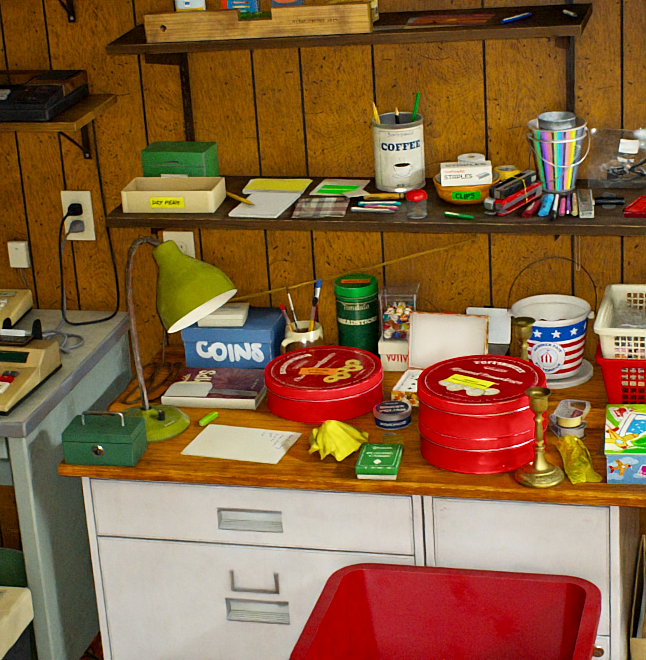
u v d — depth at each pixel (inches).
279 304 152.17
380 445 130.79
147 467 132.20
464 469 127.83
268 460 131.80
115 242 153.78
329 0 141.24
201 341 148.84
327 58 143.05
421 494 127.02
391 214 135.07
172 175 142.94
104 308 156.44
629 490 123.79
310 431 136.55
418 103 142.60
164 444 135.92
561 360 141.42
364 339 147.42
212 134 147.89
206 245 151.78
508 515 127.76
